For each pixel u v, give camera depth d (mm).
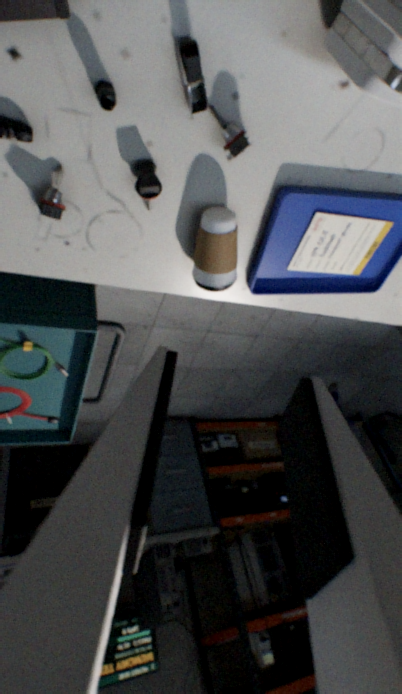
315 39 382
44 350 648
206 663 2170
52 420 815
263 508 2581
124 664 1917
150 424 51
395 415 3374
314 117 442
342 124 457
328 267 635
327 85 419
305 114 437
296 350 2266
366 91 325
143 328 1810
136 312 1719
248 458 2594
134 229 501
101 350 1860
